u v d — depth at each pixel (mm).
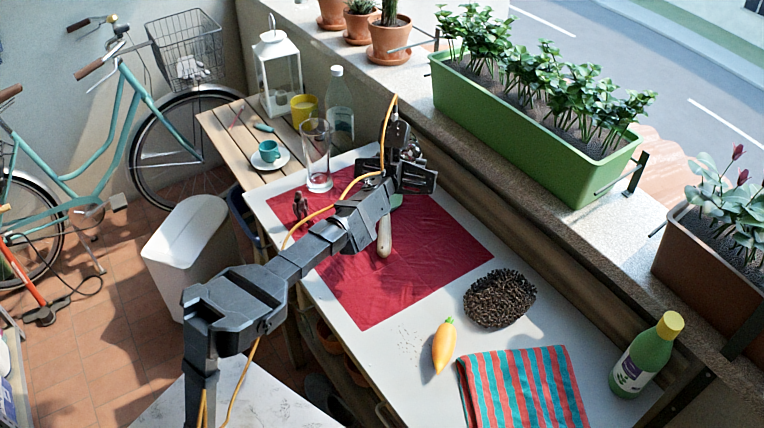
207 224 1744
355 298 977
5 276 1987
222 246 1801
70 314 1911
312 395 1648
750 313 644
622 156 889
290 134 1583
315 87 1729
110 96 2056
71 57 1834
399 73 1351
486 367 846
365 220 741
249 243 2238
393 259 1052
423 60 1414
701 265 707
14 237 1767
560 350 862
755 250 676
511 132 1002
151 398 1658
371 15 1426
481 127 1086
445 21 1083
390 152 818
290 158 1490
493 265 1041
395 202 1160
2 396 1380
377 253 1065
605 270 870
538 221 1010
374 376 853
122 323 1895
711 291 706
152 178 2452
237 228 2308
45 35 1704
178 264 1610
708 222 750
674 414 828
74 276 2067
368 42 1482
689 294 755
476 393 809
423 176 874
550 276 993
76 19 1751
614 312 864
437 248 1076
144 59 2053
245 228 1468
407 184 875
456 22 1068
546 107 1002
